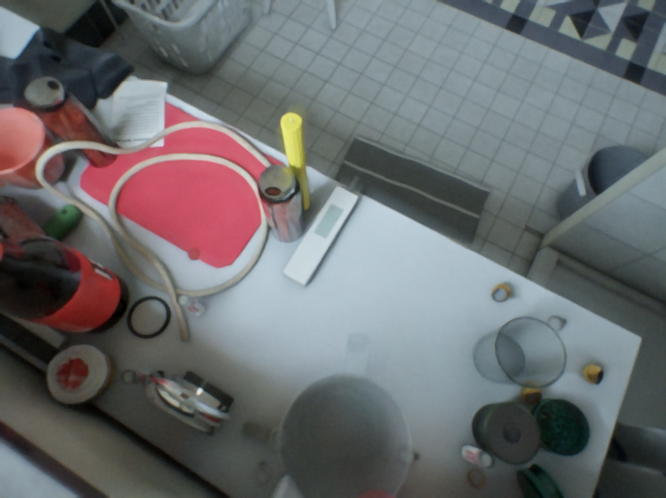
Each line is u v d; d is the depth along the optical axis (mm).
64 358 495
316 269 580
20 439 301
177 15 1812
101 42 1783
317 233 581
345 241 599
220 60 1774
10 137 604
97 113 664
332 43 1812
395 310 567
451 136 1665
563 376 542
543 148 1652
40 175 563
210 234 595
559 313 569
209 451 507
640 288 1376
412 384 536
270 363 542
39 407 454
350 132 1665
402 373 540
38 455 295
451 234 1522
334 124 1677
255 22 1845
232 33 1762
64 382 489
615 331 562
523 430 474
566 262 1420
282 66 1768
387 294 574
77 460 391
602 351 553
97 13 1704
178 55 1646
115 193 606
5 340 547
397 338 555
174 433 513
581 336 559
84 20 1669
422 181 1591
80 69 675
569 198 1465
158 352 545
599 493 674
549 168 1623
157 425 516
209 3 1489
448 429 519
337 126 1674
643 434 622
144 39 1805
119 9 1784
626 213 1124
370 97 1722
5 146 605
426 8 1885
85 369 490
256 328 556
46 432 409
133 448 494
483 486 499
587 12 1888
